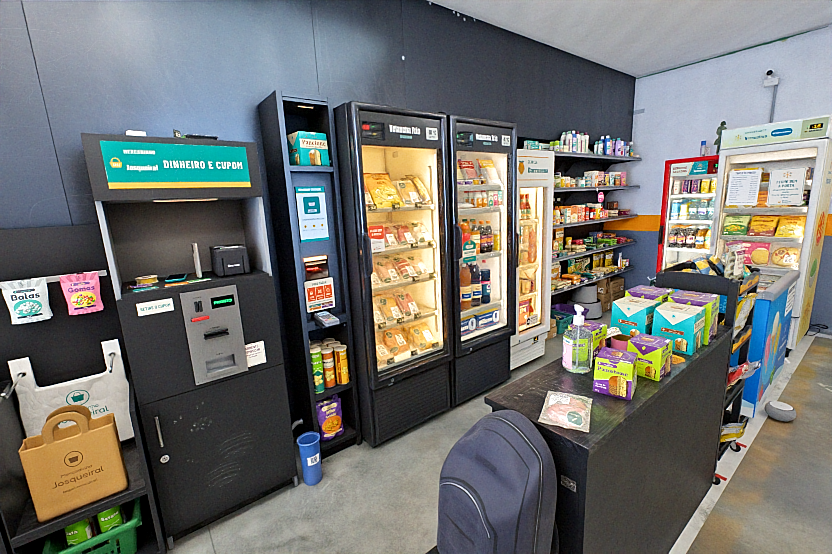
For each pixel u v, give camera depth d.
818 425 2.334
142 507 1.814
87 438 1.421
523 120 3.384
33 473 1.340
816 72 3.414
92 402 1.715
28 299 1.495
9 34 1.449
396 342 2.470
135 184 1.427
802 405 2.552
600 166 4.907
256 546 1.684
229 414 1.749
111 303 1.731
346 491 1.982
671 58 3.976
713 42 3.593
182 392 1.617
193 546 1.700
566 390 1.238
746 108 3.825
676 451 1.436
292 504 1.913
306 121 2.174
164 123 1.781
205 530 1.782
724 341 1.674
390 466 2.154
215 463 1.739
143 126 1.734
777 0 2.833
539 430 1.065
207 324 1.639
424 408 2.502
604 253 4.854
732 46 3.719
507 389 1.263
